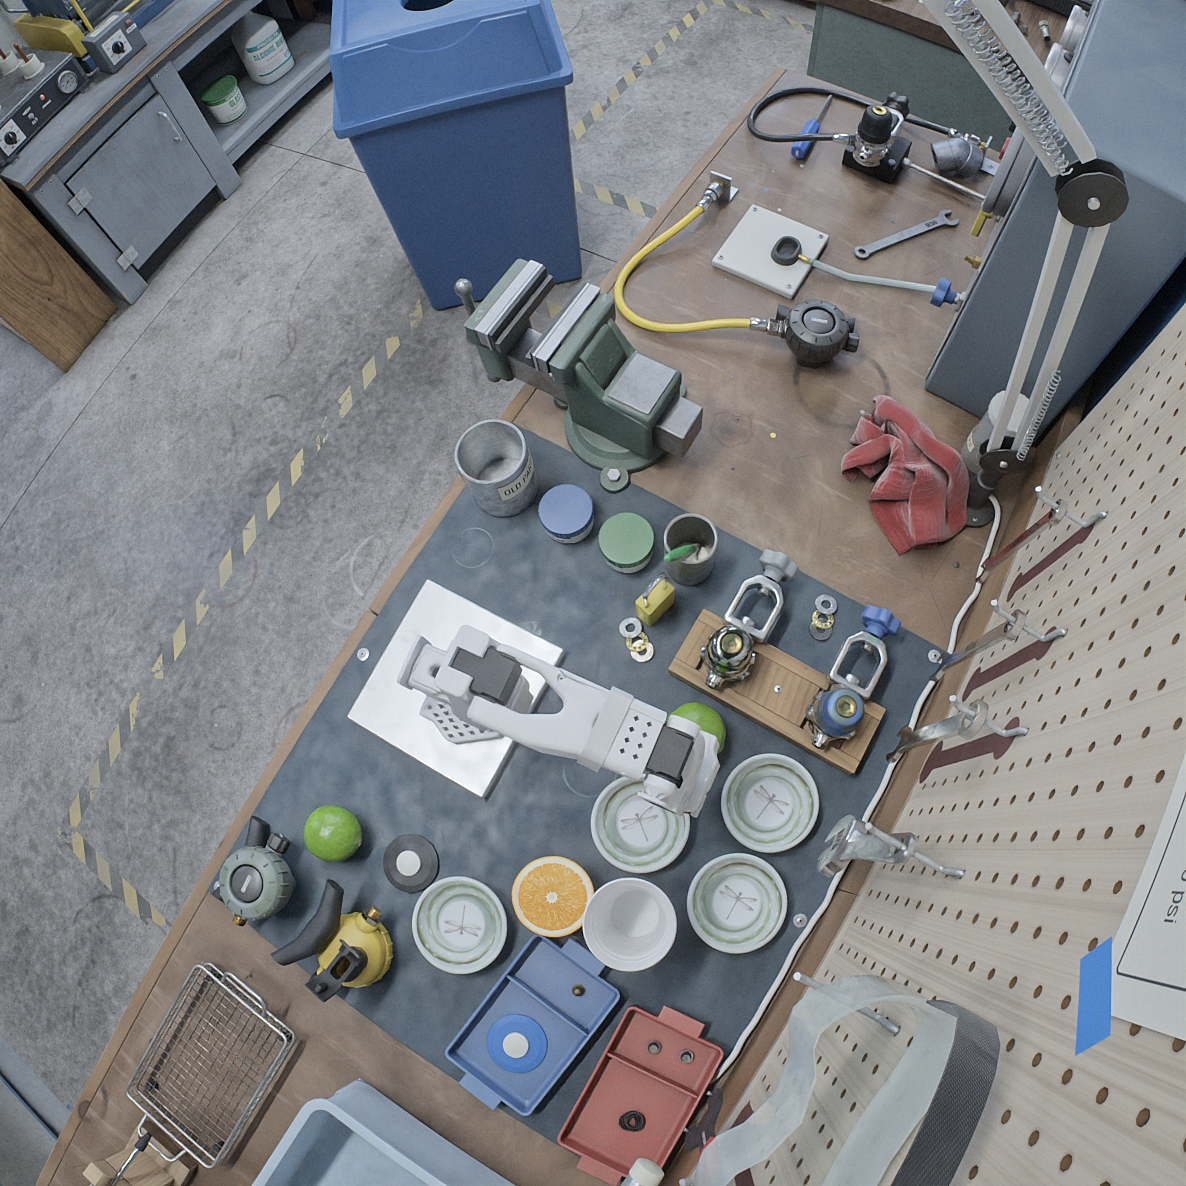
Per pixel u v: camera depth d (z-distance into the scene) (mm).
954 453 776
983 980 328
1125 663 359
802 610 801
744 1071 628
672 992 696
